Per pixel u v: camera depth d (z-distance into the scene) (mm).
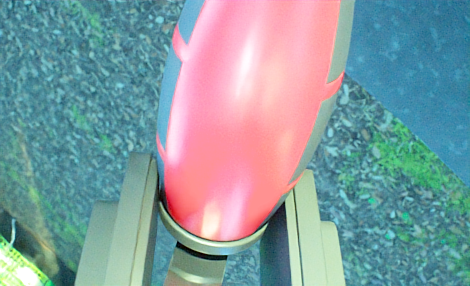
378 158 1065
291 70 71
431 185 1034
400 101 342
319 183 1252
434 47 295
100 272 91
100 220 100
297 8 66
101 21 1277
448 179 992
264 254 119
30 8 1423
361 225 1274
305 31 68
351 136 1076
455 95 310
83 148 1901
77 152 1962
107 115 1611
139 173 101
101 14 1256
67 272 3754
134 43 1268
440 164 979
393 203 1146
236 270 1896
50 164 2246
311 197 102
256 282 1865
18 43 1611
